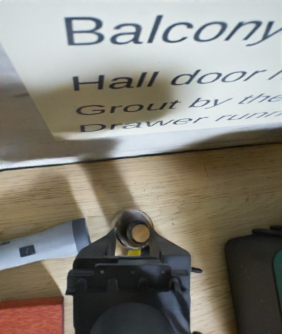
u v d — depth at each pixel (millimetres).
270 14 83
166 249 221
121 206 356
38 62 94
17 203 337
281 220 390
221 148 403
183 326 189
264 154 394
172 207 367
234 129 273
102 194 354
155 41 90
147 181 364
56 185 346
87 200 350
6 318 302
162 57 101
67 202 346
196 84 132
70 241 307
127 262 198
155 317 177
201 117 195
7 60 98
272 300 270
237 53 105
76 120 166
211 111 183
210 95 150
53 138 219
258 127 278
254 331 316
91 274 193
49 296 334
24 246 306
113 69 106
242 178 386
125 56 97
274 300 267
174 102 155
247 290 319
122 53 95
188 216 369
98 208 352
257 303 300
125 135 240
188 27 85
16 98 132
